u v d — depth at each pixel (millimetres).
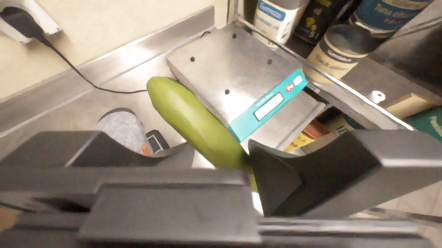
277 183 78
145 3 431
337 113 964
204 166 366
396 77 596
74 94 443
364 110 521
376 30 478
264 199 101
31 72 370
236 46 462
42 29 285
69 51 392
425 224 534
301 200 58
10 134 394
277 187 78
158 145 386
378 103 536
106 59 435
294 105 454
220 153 121
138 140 370
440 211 1107
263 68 421
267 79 403
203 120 111
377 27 471
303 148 1123
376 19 460
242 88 387
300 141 888
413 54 572
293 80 415
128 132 370
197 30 584
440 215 1095
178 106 102
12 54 329
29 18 264
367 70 610
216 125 119
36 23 278
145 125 414
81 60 424
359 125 702
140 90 461
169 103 100
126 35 456
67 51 389
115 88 470
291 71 418
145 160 59
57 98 420
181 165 104
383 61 649
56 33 352
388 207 1112
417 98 426
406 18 437
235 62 430
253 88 387
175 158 91
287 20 527
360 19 492
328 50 475
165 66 518
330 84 572
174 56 436
